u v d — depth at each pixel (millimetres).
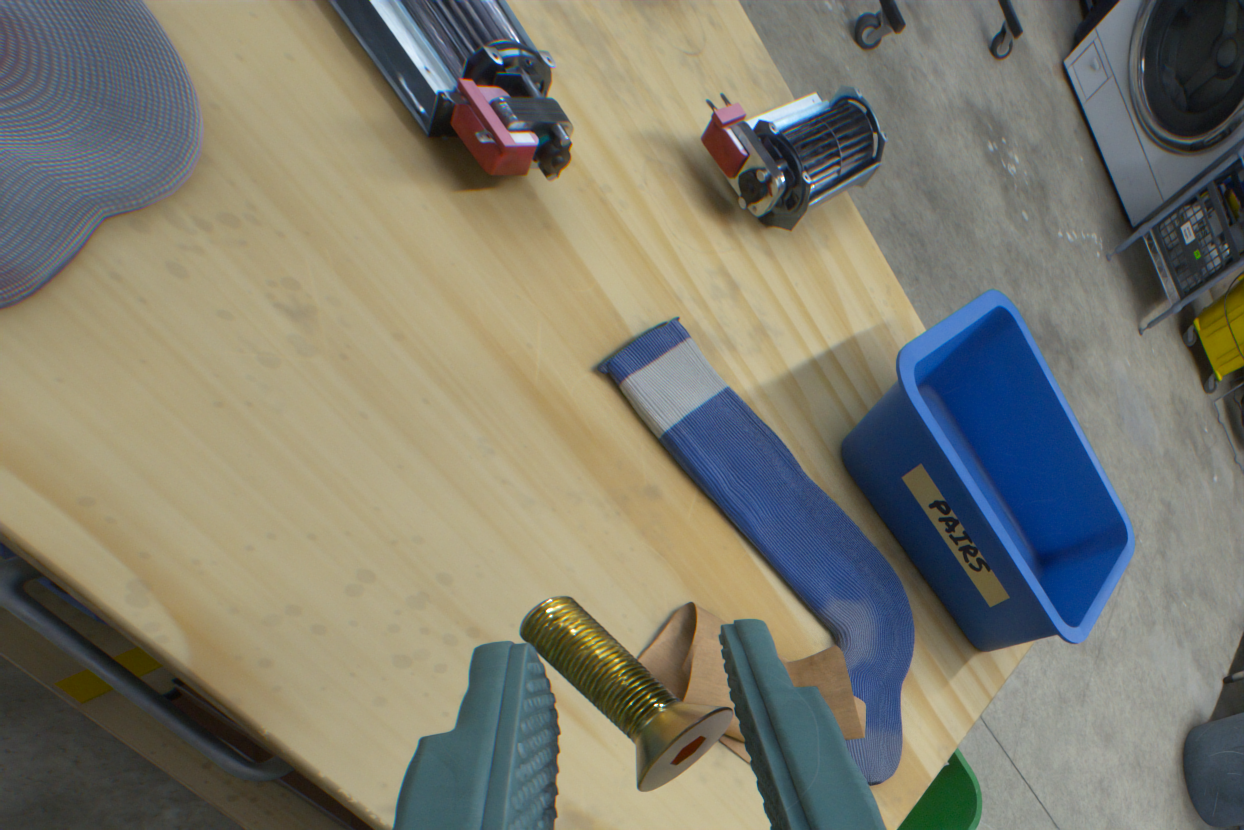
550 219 442
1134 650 2763
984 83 2582
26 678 802
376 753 340
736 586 500
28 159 280
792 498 534
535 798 135
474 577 382
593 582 428
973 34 2577
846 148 578
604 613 430
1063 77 3091
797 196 547
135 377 301
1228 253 3016
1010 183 2610
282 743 317
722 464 492
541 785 141
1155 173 3183
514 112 381
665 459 475
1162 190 3212
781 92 607
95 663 323
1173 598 3103
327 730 329
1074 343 2787
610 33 494
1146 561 2962
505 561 394
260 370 331
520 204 430
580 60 474
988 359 655
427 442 375
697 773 458
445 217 399
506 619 390
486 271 410
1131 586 2827
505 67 392
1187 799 2904
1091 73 3049
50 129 287
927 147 2256
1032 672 2239
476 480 390
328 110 366
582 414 438
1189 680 3095
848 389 612
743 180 513
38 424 279
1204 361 3869
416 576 363
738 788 477
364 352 361
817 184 559
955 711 649
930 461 547
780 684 153
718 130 495
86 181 291
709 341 515
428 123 398
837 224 633
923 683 624
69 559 280
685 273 509
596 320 454
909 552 627
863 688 560
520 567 399
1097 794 2409
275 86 351
